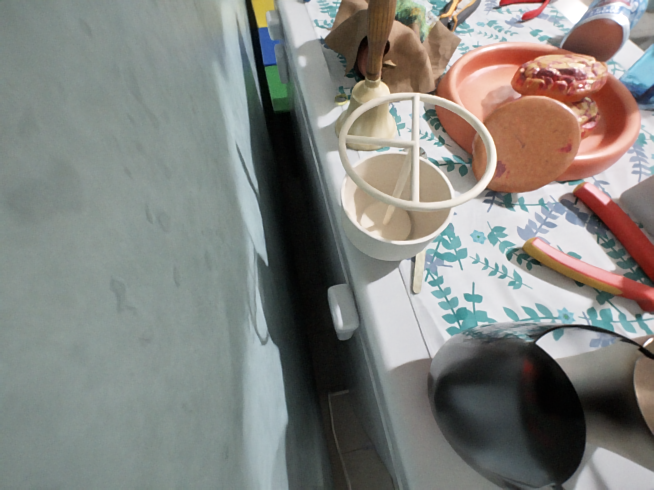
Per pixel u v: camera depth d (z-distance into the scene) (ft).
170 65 0.509
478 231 0.939
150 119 0.387
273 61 3.689
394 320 0.814
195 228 0.472
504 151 0.926
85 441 0.193
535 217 0.961
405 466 0.685
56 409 0.177
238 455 0.462
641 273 0.865
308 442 1.417
